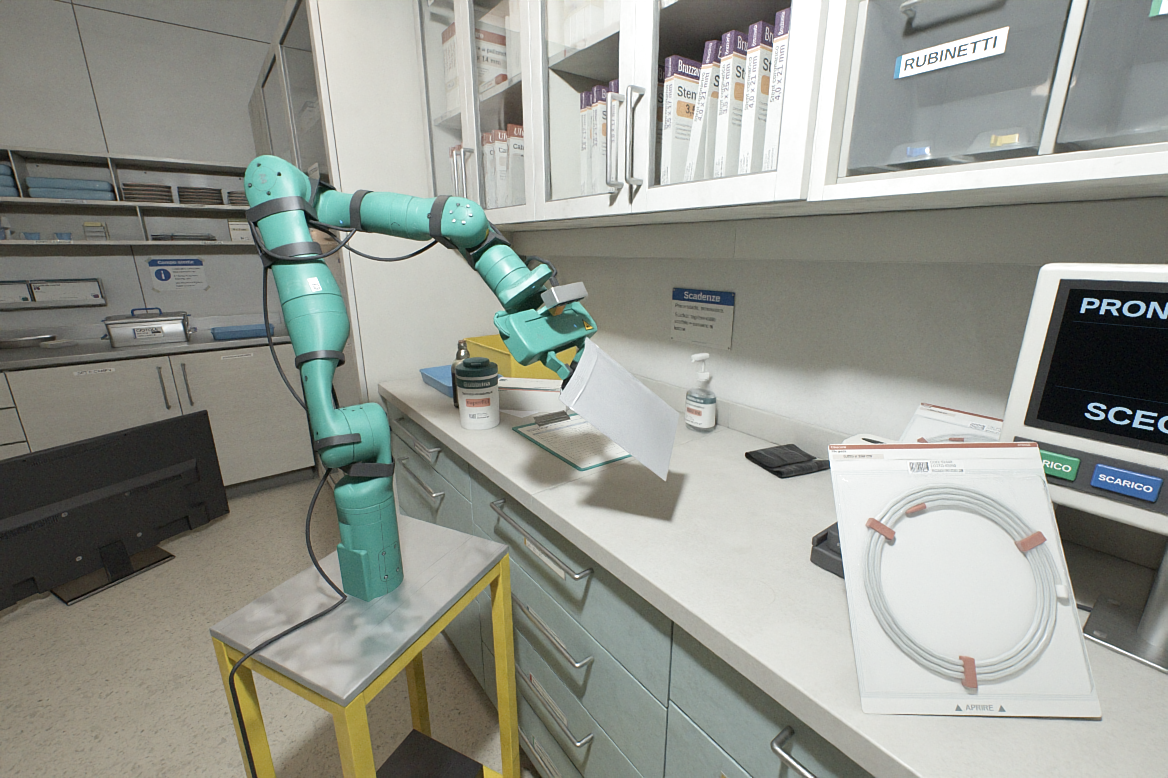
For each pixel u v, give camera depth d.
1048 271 0.537
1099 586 0.697
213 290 2.941
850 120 0.672
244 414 2.701
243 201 2.742
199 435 2.377
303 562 2.243
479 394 1.274
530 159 1.200
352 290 1.657
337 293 0.816
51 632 1.838
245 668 0.821
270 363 2.723
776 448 1.131
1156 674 0.553
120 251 2.667
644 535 0.824
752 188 0.748
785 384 1.181
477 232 0.793
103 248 2.625
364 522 0.816
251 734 0.843
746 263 1.210
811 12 0.640
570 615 0.974
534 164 1.190
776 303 1.165
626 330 1.600
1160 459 0.495
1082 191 0.588
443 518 1.501
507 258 0.791
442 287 1.836
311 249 0.792
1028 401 0.569
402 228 0.812
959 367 0.899
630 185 0.949
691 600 0.672
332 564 0.947
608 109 0.907
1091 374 0.522
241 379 2.658
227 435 2.675
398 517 1.112
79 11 2.401
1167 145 0.462
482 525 1.258
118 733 1.453
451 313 1.878
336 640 0.763
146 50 2.564
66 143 2.467
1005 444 0.567
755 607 0.658
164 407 2.488
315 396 0.768
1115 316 0.502
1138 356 0.494
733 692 0.651
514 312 0.766
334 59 1.488
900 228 0.889
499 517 1.164
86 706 1.539
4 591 1.851
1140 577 0.715
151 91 2.607
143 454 2.193
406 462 1.725
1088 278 0.514
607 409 0.757
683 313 1.391
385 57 1.567
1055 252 0.735
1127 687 0.537
